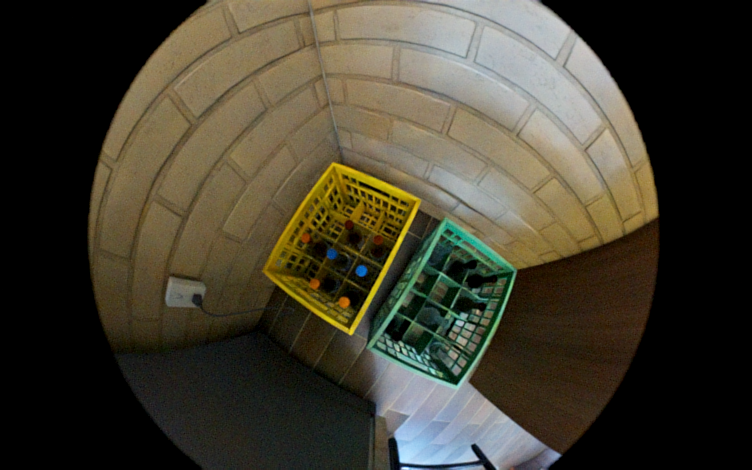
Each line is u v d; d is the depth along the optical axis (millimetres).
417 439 397
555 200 253
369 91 323
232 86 138
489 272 523
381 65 238
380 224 695
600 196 113
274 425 172
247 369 307
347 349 582
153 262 112
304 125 386
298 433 185
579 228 225
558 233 312
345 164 725
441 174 480
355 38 180
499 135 251
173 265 169
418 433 415
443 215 676
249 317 521
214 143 182
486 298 476
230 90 142
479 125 264
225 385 187
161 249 133
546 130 155
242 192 318
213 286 309
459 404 464
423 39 144
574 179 167
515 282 614
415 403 489
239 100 174
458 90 219
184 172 146
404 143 447
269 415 196
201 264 257
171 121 68
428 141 394
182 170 140
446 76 203
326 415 307
